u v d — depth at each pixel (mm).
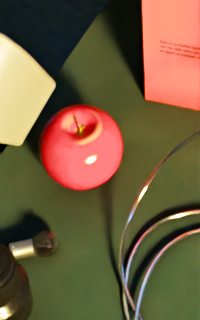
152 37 813
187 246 761
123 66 917
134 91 892
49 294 737
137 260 755
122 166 826
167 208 790
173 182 810
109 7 982
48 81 672
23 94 660
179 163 825
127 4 984
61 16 1289
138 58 924
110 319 718
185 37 799
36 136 858
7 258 664
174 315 717
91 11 1253
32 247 750
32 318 723
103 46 940
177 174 816
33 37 1354
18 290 678
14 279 664
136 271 747
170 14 783
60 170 764
